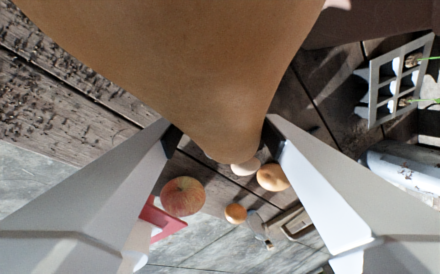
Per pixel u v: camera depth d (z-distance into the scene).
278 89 0.239
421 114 0.368
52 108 0.176
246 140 0.061
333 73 0.254
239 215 0.307
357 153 0.389
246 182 0.330
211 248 2.058
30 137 0.184
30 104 0.169
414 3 0.105
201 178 0.290
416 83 0.263
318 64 0.238
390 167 0.345
